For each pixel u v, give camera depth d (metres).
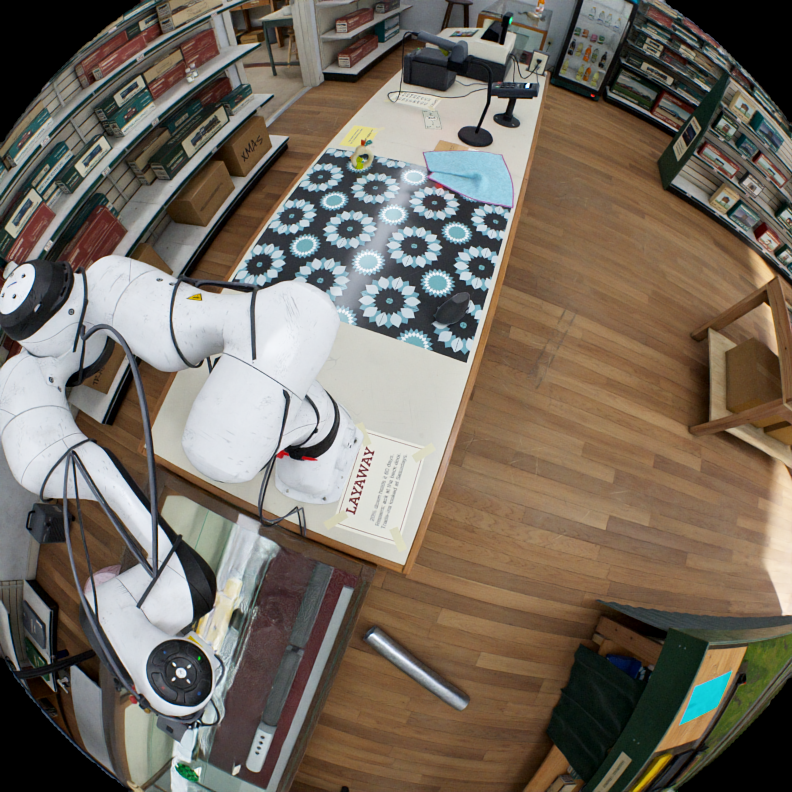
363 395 0.721
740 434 1.498
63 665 0.877
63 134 0.786
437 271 0.811
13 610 0.972
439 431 0.705
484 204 0.886
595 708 0.983
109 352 0.402
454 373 0.740
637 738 0.649
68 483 0.278
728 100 1.223
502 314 1.826
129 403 1.619
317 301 0.361
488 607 1.416
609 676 1.016
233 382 0.317
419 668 1.261
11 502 1.118
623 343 1.814
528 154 0.974
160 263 1.593
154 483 0.256
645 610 1.305
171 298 0.317
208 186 1.675
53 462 0.260
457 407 0.720
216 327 0.330
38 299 0.241
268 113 2.370
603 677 1.045
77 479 0.286
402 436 0.700
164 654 0.220
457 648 1.358
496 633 1.380
